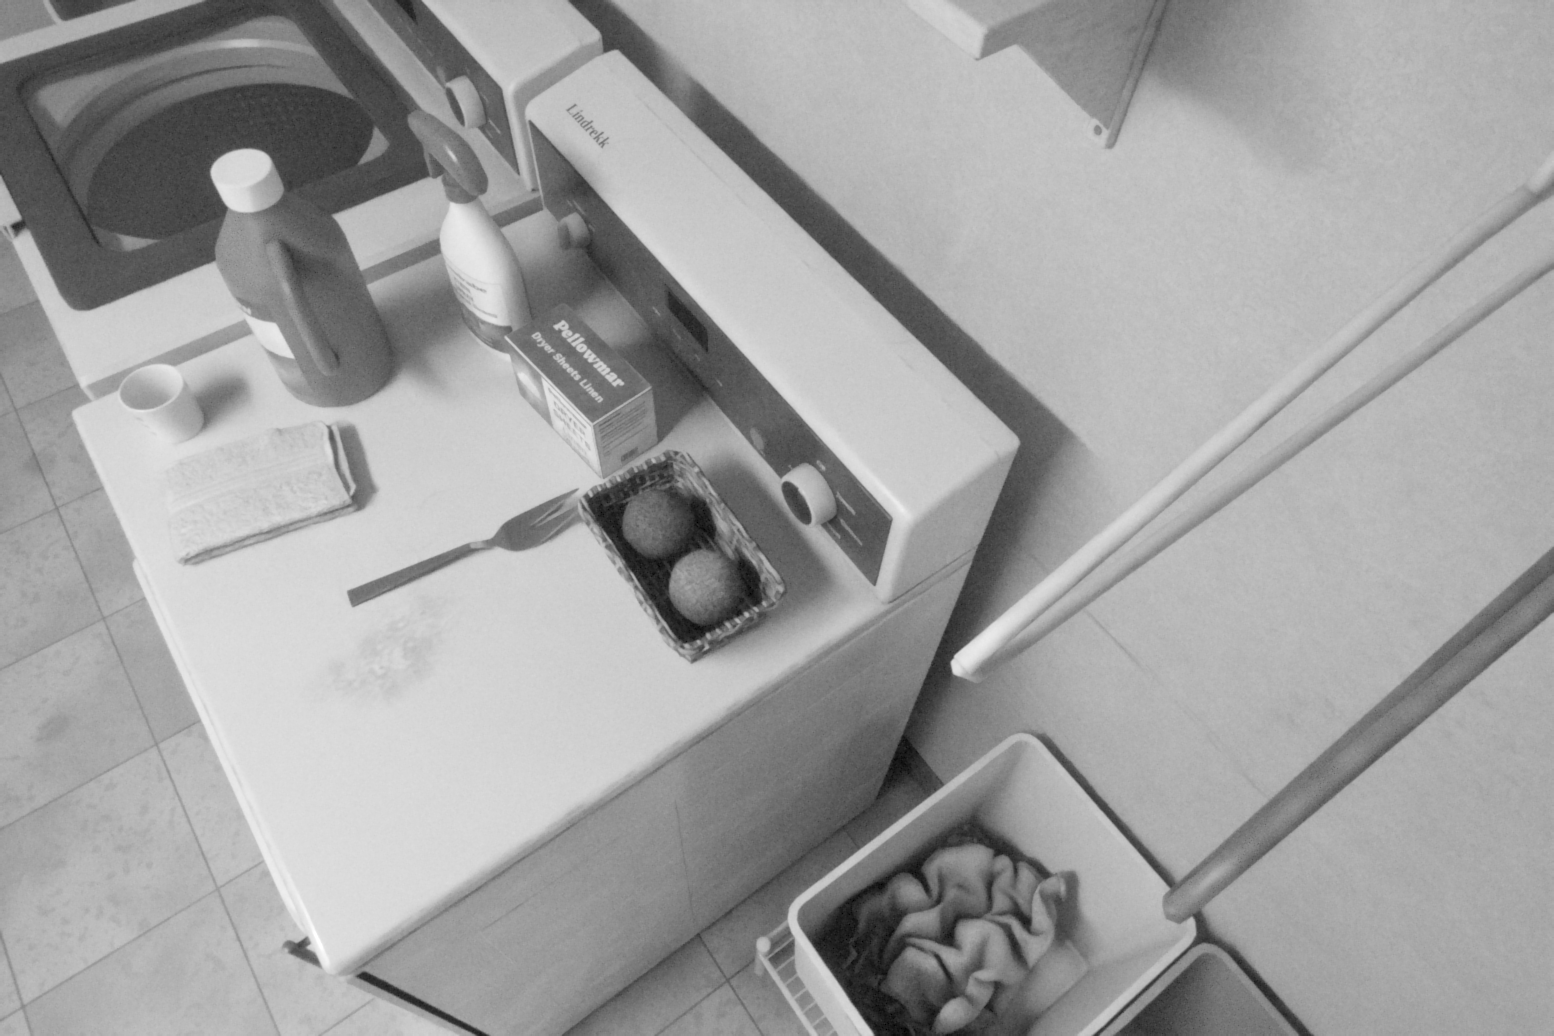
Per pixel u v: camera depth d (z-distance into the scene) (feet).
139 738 5.974
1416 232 2.034
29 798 5.764
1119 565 1.059
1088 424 3.166
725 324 3.233
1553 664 2.250
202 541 3.193
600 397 3.269
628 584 3.046
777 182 4.015
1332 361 0.917
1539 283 1.892
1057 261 2.925
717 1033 5.260
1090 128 2.537
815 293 3.208
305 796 2.859
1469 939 2.889
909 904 4.568
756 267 3.286
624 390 3.288
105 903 5.482
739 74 3.855
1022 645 1.009
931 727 5.497
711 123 4.225
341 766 2.909
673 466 3.350
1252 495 2.744
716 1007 5.325
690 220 3.410
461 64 4.098
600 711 3.028
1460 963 2.968
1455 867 2.797
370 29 4.792
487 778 2.907
